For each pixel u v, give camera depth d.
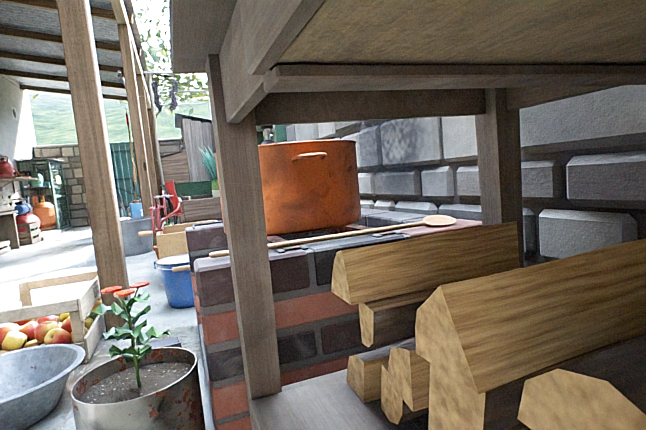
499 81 0.404
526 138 0.880
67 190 7.237
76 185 7.293
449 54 0.334
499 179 0.782
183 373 0.820
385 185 1.491
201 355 1.295
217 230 1.478
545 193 0.857
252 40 0.292
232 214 0.611
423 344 0.376
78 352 1.106
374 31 0.261
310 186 1.047
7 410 0.905
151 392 0.752
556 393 0.243
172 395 0.711
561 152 0.825
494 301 0.351
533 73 0.394
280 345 0.826
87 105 1.442
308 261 0.840
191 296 1.809
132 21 3.850
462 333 0.329
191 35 0.505
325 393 0.632
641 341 0.259
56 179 6.669
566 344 0.358
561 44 0.336
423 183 1.269
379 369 0.586
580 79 0.436
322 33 0.256
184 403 0.732
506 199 0.791
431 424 0.391
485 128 0.799
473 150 1.047
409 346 0.441
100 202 1.475
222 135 0.598
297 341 0.838
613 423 0.209
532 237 0.911
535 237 0.908
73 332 1.297
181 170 5.745
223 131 0.598
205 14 0.447
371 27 0.253
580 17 0.272
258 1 0.262
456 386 0.348
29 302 1.656
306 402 0.612
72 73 1.421
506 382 0.324
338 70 0.325
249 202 0.619
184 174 5.762
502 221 0.792
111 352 0.727
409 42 0.292
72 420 0.988
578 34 0.312
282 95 0.650
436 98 0.749
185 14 0.442
